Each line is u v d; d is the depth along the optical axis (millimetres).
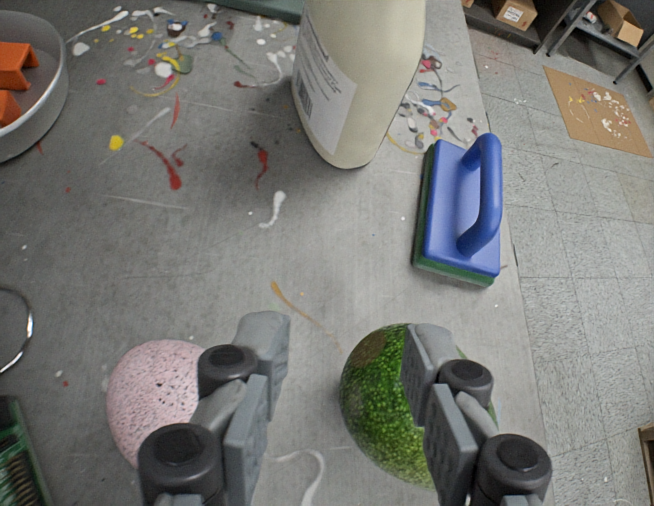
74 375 137
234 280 202
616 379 1320
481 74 1961
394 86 208
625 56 3090
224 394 58
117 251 178
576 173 1874
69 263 161
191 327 179
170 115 233
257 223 225
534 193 1658
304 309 211
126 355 126
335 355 205
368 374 144
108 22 243
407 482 146
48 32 191
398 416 135
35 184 168
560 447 1088
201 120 242
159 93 237
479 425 63
